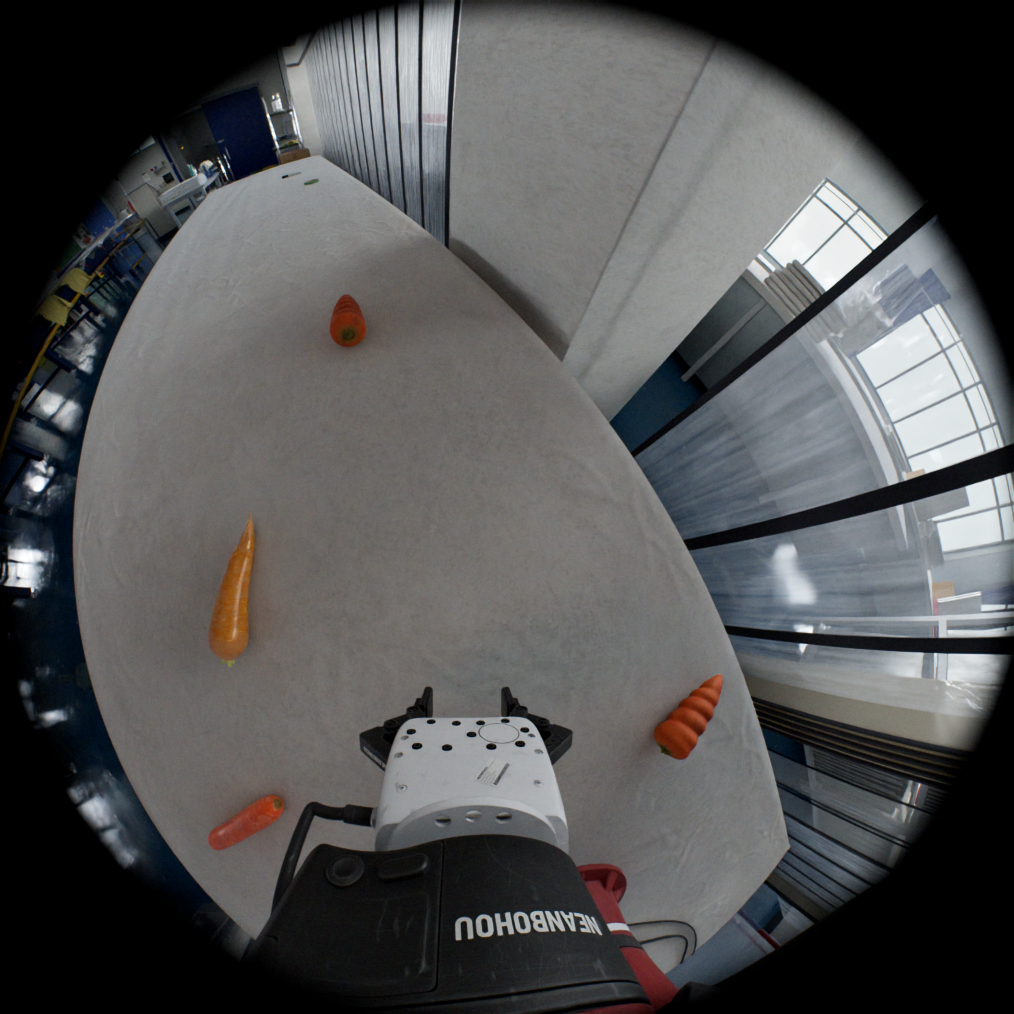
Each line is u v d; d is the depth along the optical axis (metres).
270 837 0.134
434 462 0.310
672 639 0.309
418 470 0.303
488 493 0.312
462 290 0.409
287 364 0.306
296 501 0.265
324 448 0.287
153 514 0.204
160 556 0.197
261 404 0.283
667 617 0.315
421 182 0.765
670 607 0.320
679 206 0.192
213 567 0.219
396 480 0.295
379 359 0.335
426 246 0.445
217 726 0.167
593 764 0.247
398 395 0.324
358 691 0.229
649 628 0.307
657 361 0.737
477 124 0.208
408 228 0.466
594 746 0.255
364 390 0.317
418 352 0.350
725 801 0.247
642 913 0.160
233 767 0.155
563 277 0.349
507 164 0.249
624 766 0.251
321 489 0.275
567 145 0.170
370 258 0.405
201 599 0.205
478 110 0.181
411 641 0.254
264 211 0.452
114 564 0.164
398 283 0.390
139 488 0.203
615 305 0.377
